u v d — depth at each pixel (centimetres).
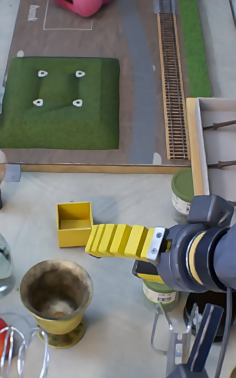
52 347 88.4
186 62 125.8
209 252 42.4
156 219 103.7
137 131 113.0
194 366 42.3
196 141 92.9
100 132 109.5
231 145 92.2
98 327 91.0
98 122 109.8
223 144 92.3
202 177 88.0
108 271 97.1
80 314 83.4
